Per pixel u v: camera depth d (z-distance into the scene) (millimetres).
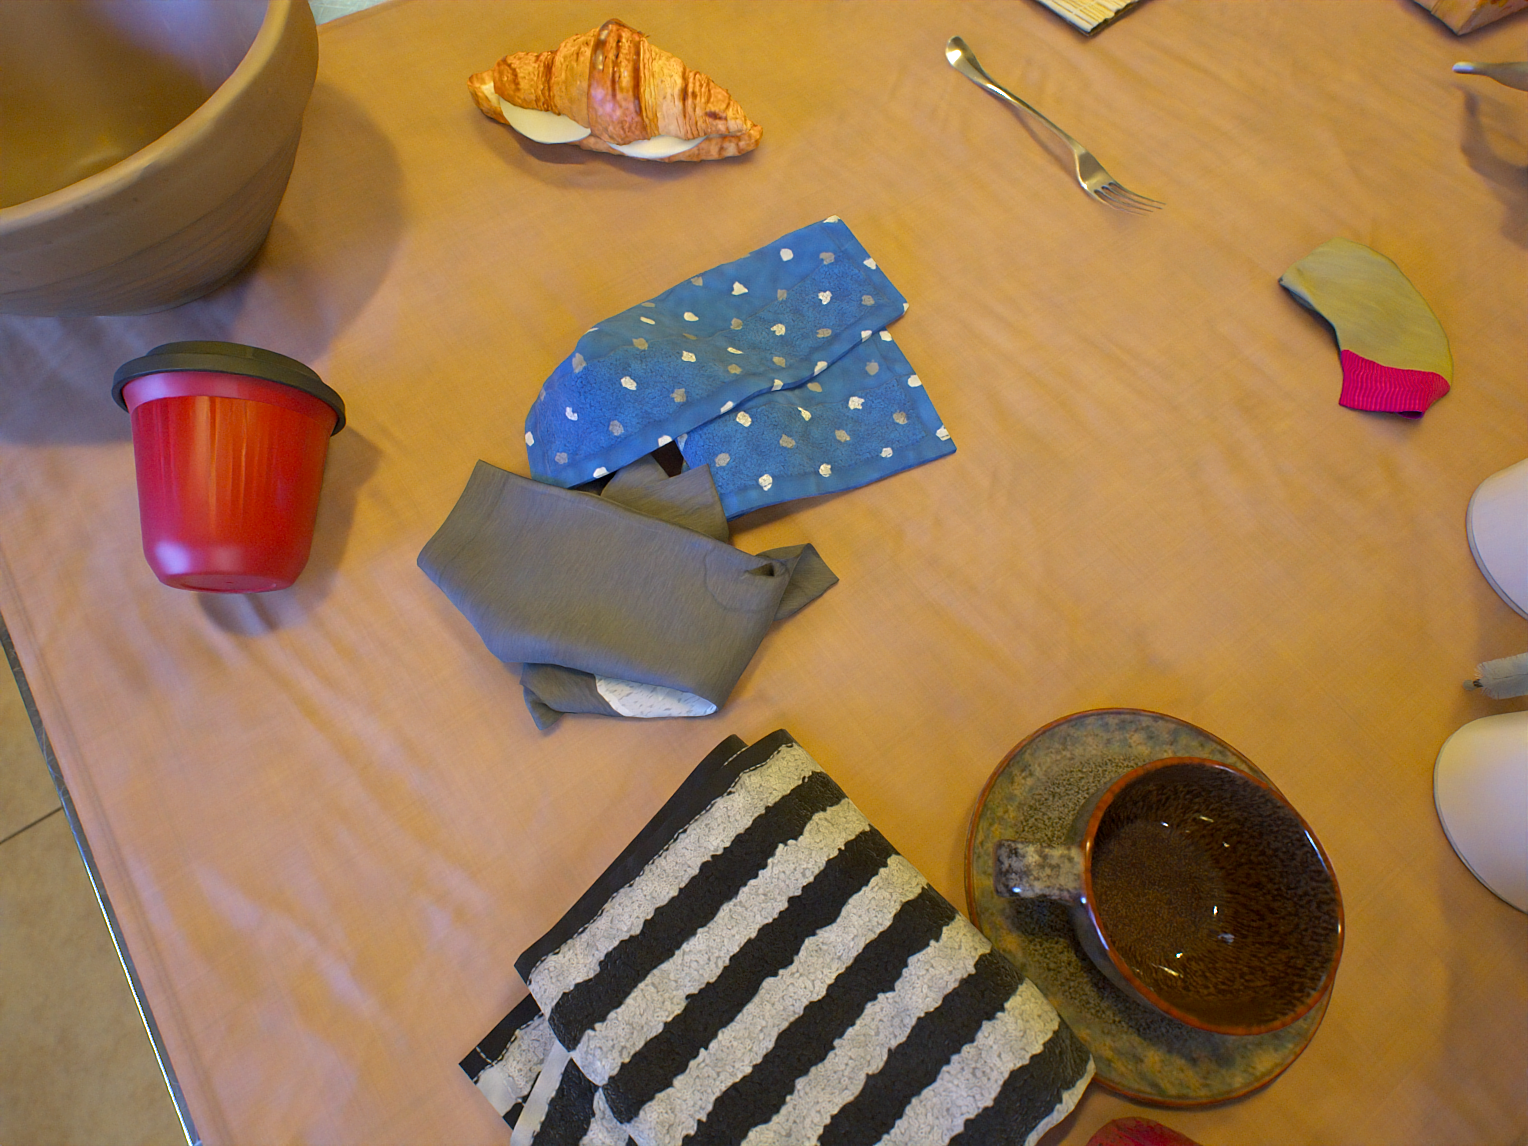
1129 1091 311
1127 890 341
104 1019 1093
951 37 565
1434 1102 328
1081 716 370
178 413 343
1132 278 496
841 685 388
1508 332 489
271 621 391
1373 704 393
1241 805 327
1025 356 470
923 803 368
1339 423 459
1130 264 501
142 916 339
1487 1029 339
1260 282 499
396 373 451
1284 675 398
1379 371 470
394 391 446
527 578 385
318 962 334
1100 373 467
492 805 361
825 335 461
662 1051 298
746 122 498
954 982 302
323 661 384
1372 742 386
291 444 366
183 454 342
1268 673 398
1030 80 565
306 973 332
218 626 389
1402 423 460
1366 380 467
